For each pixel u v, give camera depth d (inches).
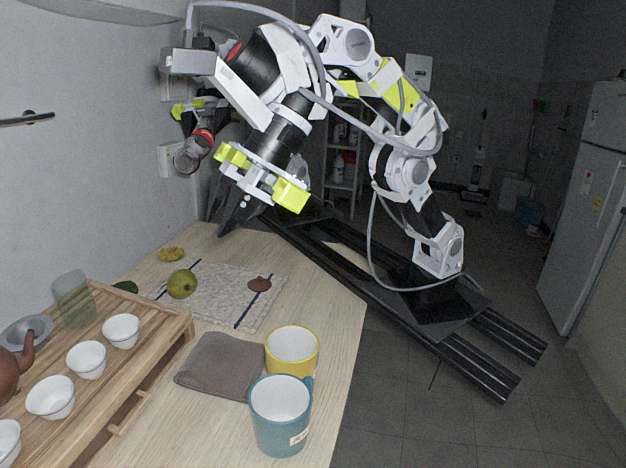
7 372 12.68
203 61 9.95
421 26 132.10
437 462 38.97
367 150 147.96
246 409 17.59
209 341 21.34
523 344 20.83
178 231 38.59
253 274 30.49
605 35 80.07
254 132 13.52
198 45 21.52
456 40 130.33
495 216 131.57
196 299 26.48
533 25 116.14
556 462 36.82
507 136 141.70
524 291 79.54
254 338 23.12
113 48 22.89
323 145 108.55
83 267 24.77
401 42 138.00
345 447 42.00
